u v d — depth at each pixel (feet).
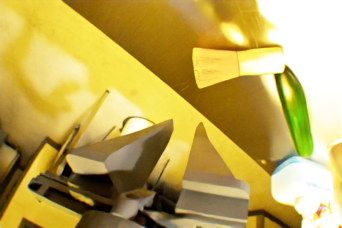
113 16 0.878
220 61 0.785
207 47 0.887
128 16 0.863
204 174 0.281
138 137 0.413
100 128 7.404
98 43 4.633
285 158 1.310
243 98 1.042
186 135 6.387
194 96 1.123
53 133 8.936
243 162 6.705
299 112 0.852
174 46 0.927
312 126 1.038
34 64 5.732
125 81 5.352
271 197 8.199
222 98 1.081
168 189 10.018
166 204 7.378
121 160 0.366
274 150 1.279
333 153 1.133
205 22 0.802
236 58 0.779
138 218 0.280
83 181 0.363
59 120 7.852
